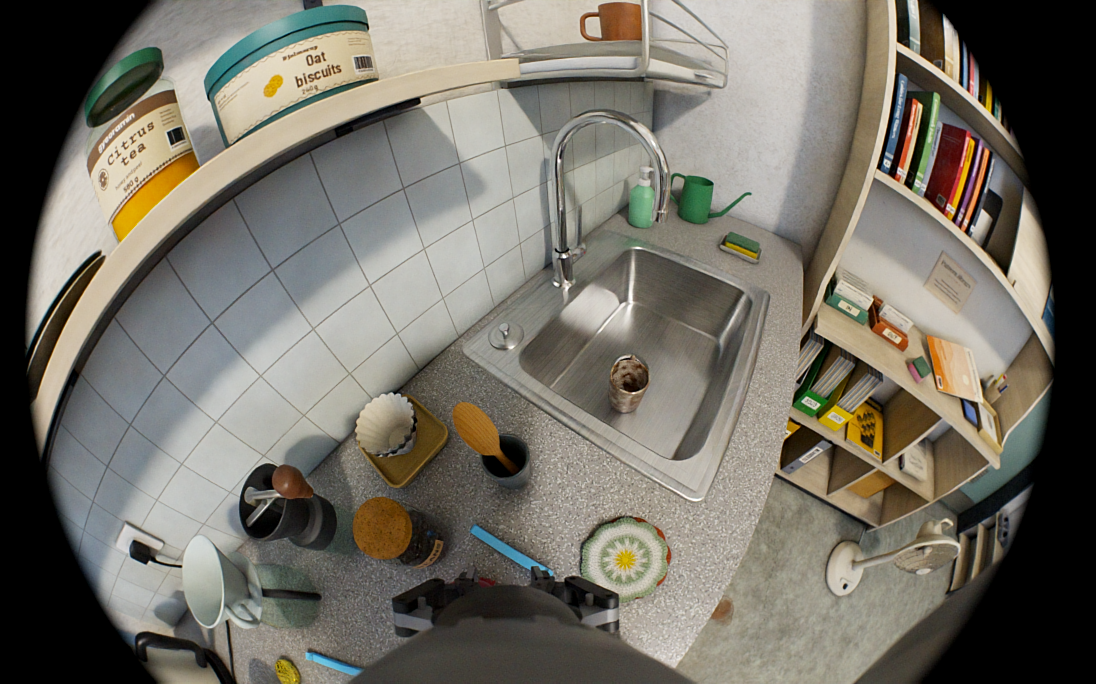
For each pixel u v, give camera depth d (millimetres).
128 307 104
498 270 580
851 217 417
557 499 360
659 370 678
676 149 835
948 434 395
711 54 535
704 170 820
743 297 599
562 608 97
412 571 297
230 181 85
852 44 216
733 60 508
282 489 167
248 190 194
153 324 139
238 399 259
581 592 151
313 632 209
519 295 639
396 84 129
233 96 77
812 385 727
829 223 586
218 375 229
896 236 437
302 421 356
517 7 304
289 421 336
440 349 546
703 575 263
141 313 122
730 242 679
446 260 469
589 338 754
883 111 211
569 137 407
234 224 196
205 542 149
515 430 434
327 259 311
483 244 518
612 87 574
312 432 376
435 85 148
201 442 215
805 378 785
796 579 699
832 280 595
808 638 477
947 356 333
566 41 415
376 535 231
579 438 416
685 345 719
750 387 432
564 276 618
